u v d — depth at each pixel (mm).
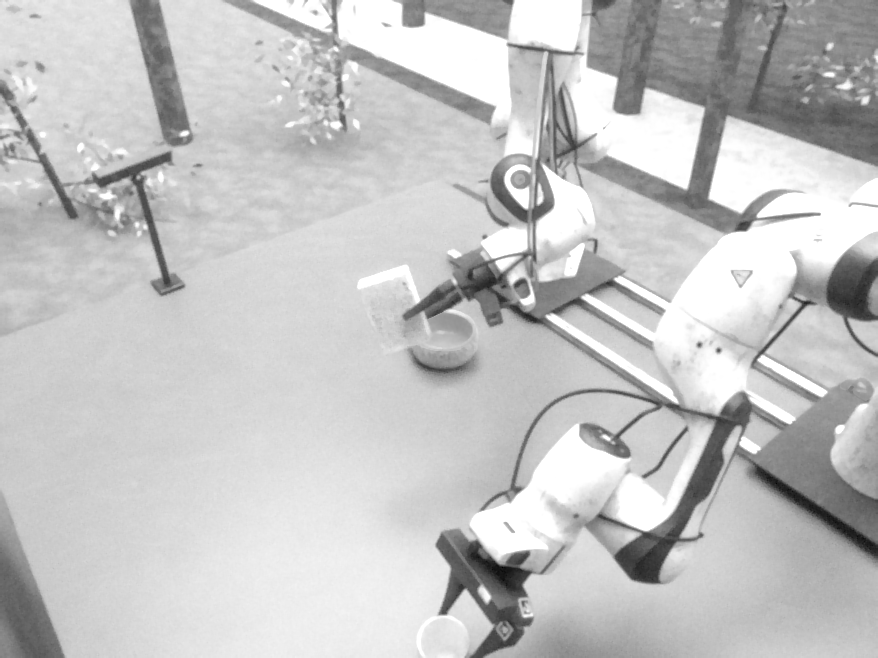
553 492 806
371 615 1000
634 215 3630
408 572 1053
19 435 1277
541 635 975
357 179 3970
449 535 854
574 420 1300
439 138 4414
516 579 845
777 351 2769
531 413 1315
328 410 1324
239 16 6692
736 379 785
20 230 3539
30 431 1285
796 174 3992
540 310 1524
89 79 5310
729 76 3266
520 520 825
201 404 1338
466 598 1020
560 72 1099
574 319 1542
